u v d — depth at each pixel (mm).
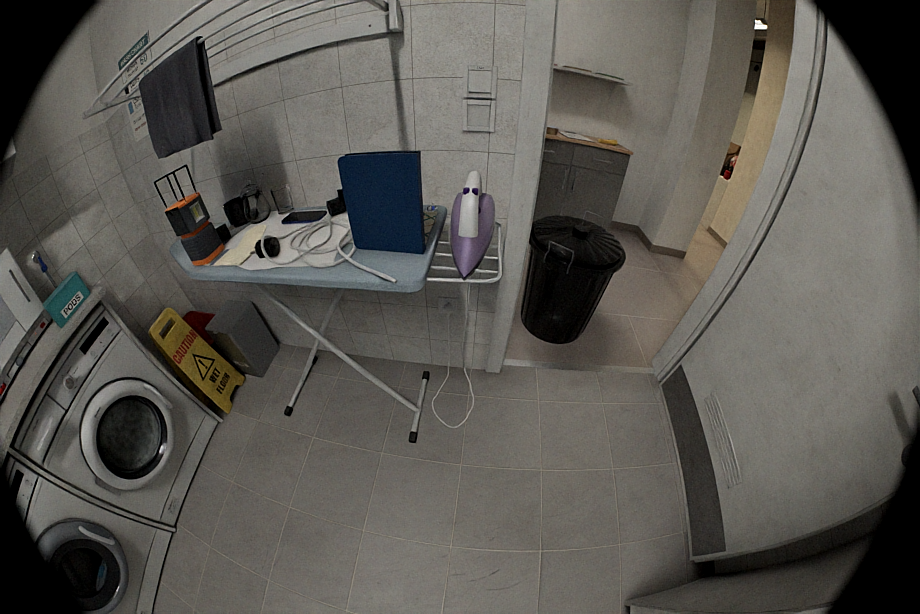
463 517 893
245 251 580
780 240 531
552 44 443
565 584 681
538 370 1375
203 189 792
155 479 633
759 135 1608
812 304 406
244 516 795
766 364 584
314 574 688
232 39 416
